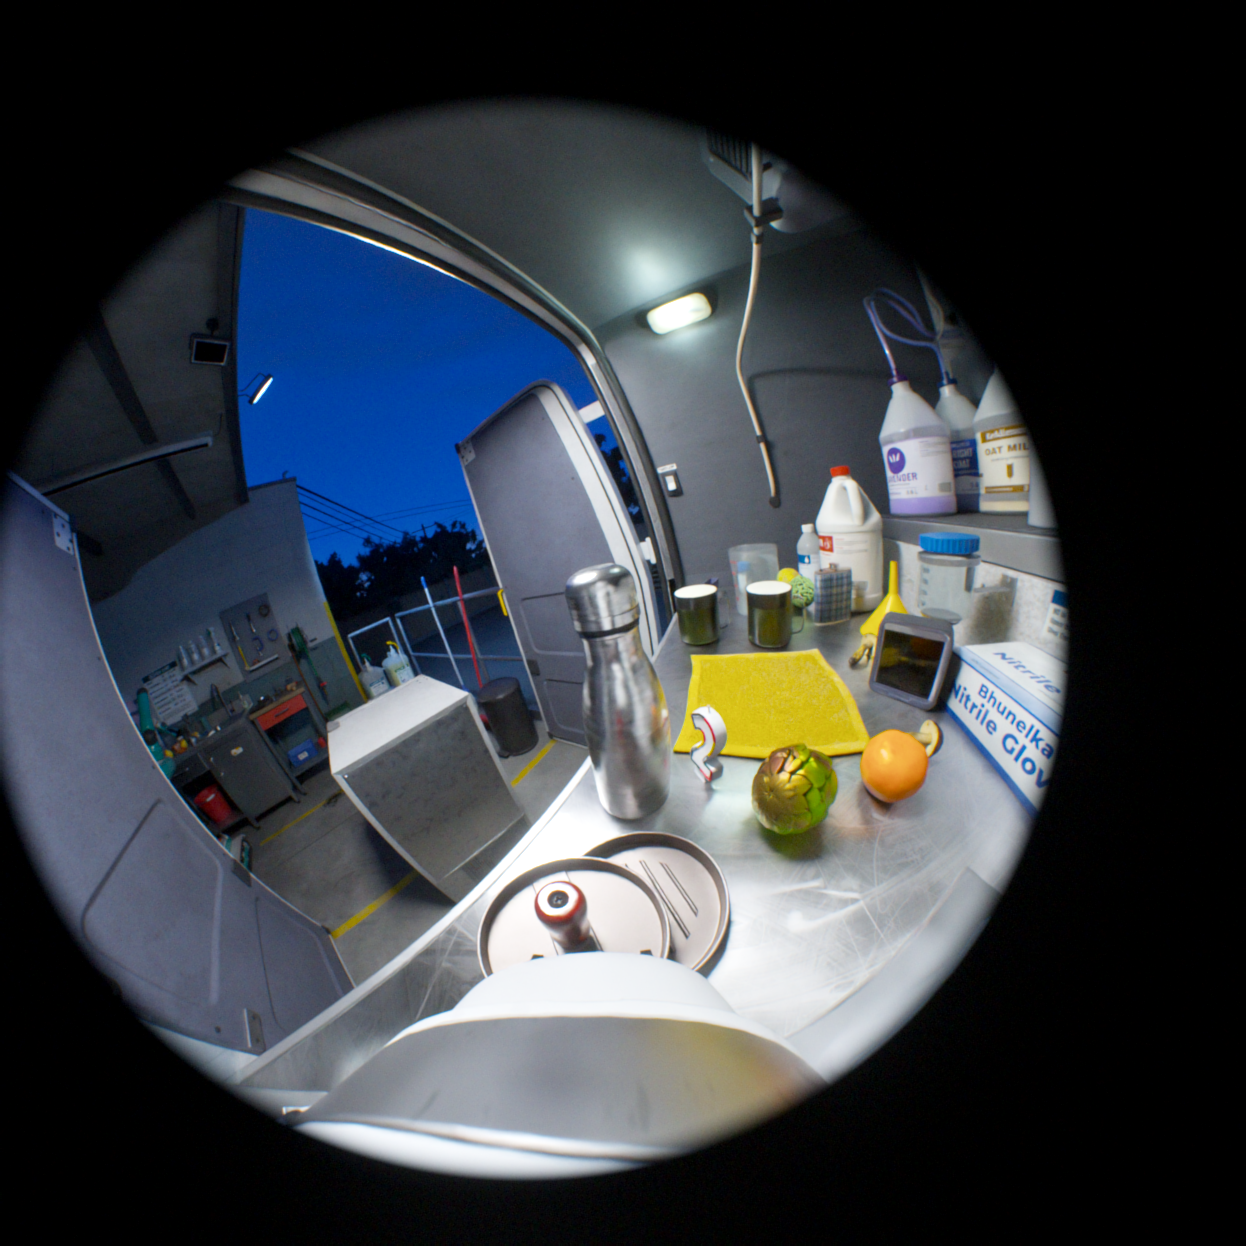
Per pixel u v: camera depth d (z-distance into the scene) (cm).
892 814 6.3
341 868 99.6
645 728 16.4
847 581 27.3
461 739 82.0
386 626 943.6
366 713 90.8
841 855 7.2
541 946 9.8
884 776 7.4
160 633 109.2
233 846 90.3
